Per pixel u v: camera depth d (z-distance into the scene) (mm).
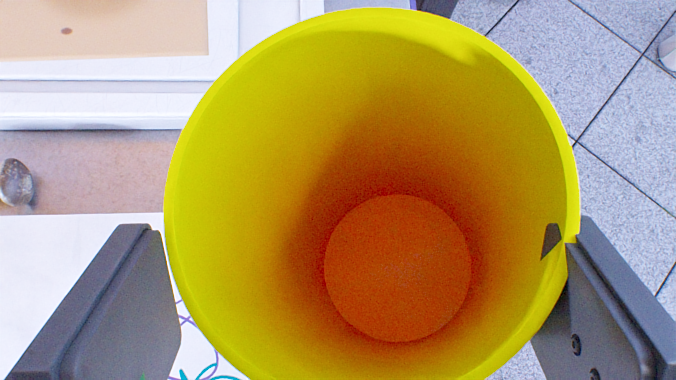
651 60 1642
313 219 200
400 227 224
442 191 202
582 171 1489
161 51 455
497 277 152
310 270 203
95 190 441
